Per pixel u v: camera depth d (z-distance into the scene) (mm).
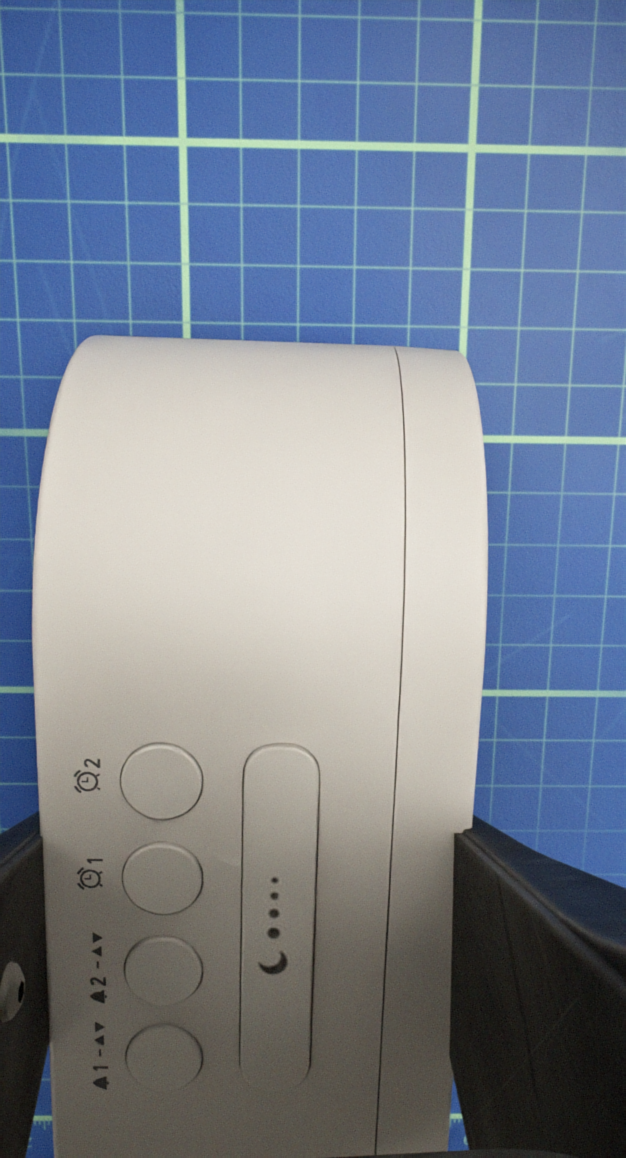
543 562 195
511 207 179
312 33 171
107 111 173
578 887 97
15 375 184
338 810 121
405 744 119
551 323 184
